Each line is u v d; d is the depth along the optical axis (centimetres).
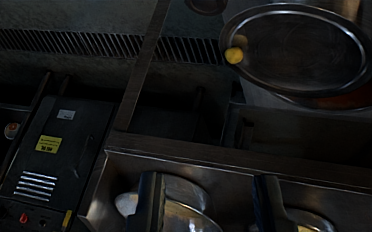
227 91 239.3
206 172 111.5
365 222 103.7
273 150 263.2
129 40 236.7
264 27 144.4
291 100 166.2
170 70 242.7
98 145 234.9
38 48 272.7
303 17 136.7
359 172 98.9
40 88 274.2
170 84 251.3
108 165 123.3
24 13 249.6
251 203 115.1
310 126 237.1
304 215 106.2
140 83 135.0
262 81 163.1
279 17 139.6
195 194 113.2
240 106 224.4
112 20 229.8
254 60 156.3
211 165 109.9
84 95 288.9
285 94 163.3
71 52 261.1
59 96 265.0
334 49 141.3
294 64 151.4
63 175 230.5
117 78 263.9
